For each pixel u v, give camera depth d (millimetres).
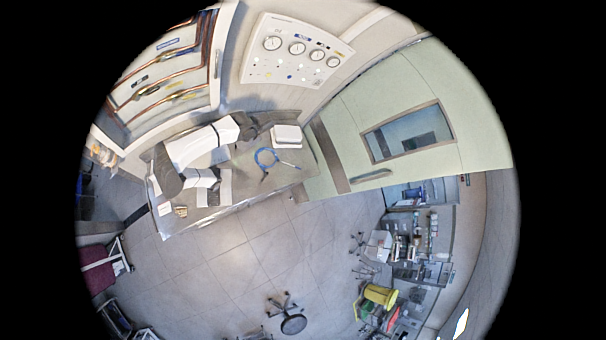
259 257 1475
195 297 1033
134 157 230
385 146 1481
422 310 2193
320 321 1884
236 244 1357
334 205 2055
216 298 1168
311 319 1792
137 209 705
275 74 304
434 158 332
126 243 553
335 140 820
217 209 572
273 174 719
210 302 1120
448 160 265
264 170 681
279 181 735
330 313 1997
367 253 2355
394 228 2473
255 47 143
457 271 1201
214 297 1158
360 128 617
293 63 262
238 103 447
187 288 1001
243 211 1413
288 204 1680
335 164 928
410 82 209
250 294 1381
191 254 1089
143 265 694
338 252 2073
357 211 2345
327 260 1957
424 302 2167
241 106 481
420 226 2193
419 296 2464
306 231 1791
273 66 256
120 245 434
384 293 1810
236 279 1321
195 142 186
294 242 1700
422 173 424
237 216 1378
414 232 2195
